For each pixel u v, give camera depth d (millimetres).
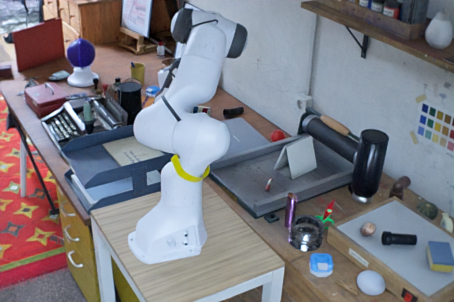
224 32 1574
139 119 1468
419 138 1872
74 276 2585
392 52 1883
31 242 2936
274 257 1579
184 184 1495
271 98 2560
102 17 3375
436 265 1488
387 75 1929
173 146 1443
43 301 2580
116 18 3427
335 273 1581
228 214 1745
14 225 3052
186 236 1552
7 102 2711
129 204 1774
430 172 1868
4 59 4479
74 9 3356
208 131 1412
